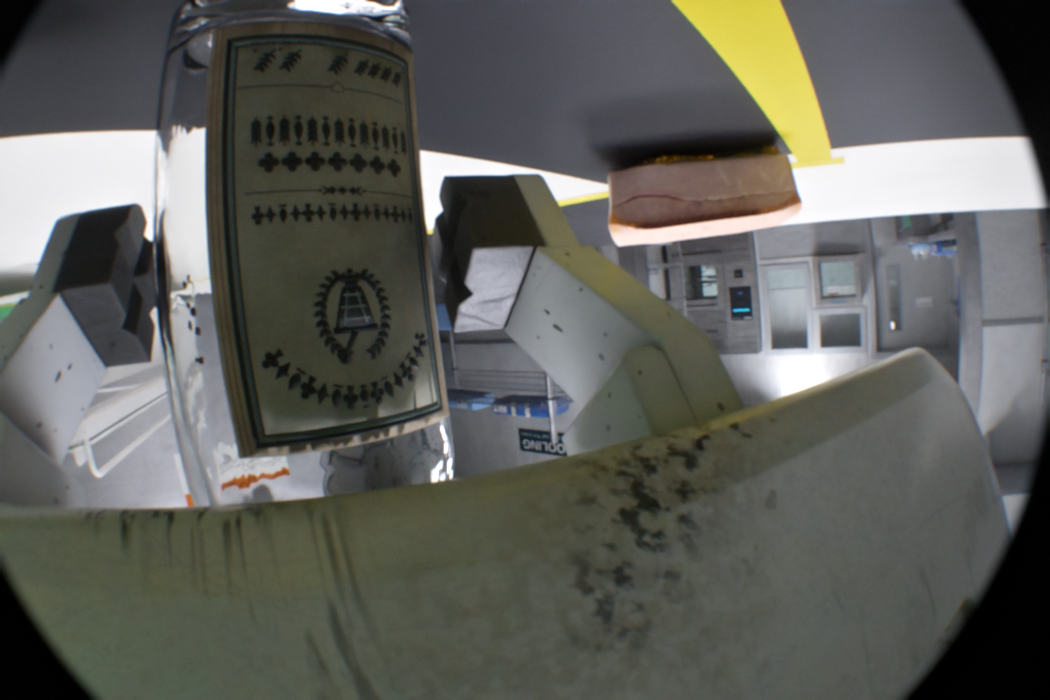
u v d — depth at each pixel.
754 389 5.744
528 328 0.073
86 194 0.132
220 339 0.057
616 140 0.188
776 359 5.524
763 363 5.641
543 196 0.070
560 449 2.345
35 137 0.076
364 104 0.066
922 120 0.134
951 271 3.877
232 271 0.057
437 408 0.076
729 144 0.196
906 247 4.310
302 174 0.060
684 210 0.198
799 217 0.547
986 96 0.092
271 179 0.058
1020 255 0.948
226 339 0.057
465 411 2.730
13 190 0.099
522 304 0.071
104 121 0.087
